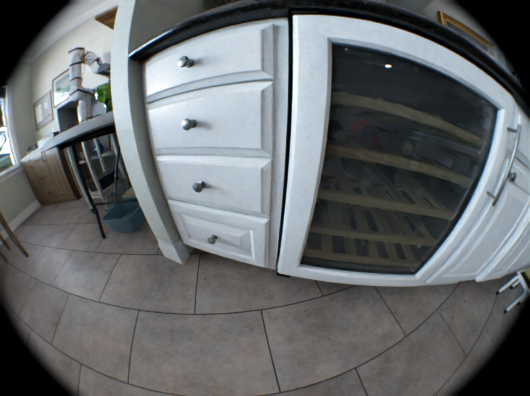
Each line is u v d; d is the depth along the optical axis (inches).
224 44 8.37
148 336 13.20
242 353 13.52
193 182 16.65
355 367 10.12
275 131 12.24
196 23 6.76
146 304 17.80
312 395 7.72
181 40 8.86
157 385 7.02
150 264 25.18
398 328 13.27
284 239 16.75
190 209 19.22
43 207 37.94
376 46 5.64
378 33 4.88
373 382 7.24
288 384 9.51
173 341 13.60
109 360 7.27
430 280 14.23
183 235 23.29
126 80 10.56
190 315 17.79
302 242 16.21
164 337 13.80
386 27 4.30
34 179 30.12
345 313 17.88
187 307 18.89
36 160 27.07
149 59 10.50
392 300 17.91
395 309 16.31
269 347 14.42
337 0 3.83
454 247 10.31
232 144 13.07
